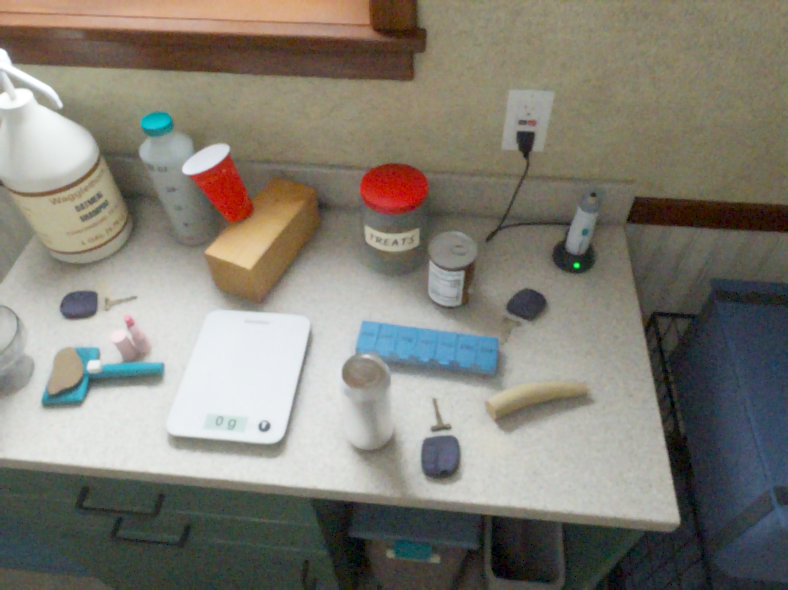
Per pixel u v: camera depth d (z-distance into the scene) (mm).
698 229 1124
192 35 886
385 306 998
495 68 919
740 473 894
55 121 932
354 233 1107
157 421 871
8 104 886
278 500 882
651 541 1598
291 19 900
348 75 939
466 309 991
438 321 977
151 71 986
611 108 951
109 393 902
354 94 979
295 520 942
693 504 1025
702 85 906
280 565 1148
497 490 799
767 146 974
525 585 1242
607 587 1550
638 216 1099
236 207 981
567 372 912
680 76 899
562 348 940
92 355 930
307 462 828
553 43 880
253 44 887
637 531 883
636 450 831
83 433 861
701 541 987
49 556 1618
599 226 1108
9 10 933
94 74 1001
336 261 1064
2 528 1667
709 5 817
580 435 847
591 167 1041
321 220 1130
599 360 925
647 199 1072
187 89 1005
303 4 930
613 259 1056
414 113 995
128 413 880
